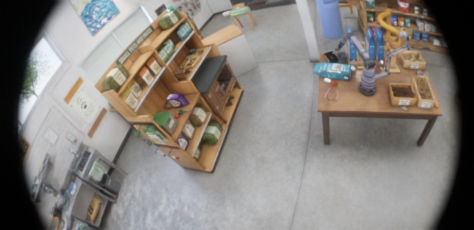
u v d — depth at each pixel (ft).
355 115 6.072
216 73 9.091
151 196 9.662
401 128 6.752
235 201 7.983
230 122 10.546
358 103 5.828
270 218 7.033
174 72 8.455
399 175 5.771
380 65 6.118
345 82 6.525
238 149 9.512
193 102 8.193
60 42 7.719
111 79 5.622
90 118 10.719
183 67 9.210
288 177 7.787
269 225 6.873
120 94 5.835
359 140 7.420
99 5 9.681
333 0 9.978
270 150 8.849
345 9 13.949
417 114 4.647
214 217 7.841
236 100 10.966
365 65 5.193
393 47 5.118
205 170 9.001
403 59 5.533
